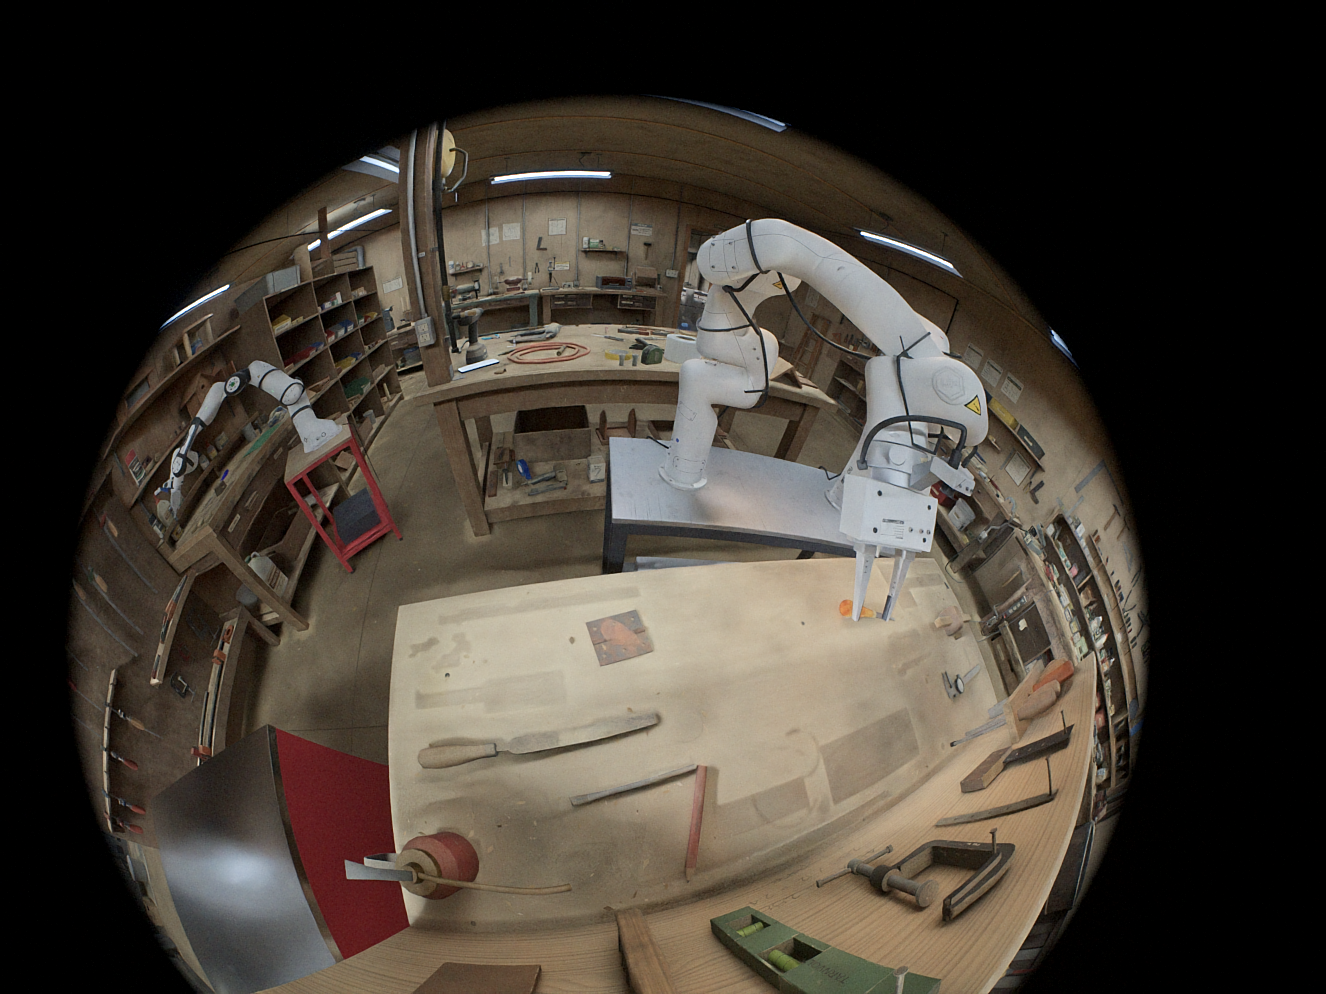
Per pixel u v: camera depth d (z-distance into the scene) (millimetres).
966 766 306
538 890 197
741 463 841
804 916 191
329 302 921
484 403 1054
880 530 261
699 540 1731
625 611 495
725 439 1953
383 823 553
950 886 102
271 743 329
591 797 371
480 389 935
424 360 800
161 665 452
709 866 339
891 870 161
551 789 378
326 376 1317
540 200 1445
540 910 307
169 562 547
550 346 1111
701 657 467
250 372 464
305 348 1032
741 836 357
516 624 476
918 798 327
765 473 830
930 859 149
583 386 1079
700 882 329
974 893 66
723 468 818
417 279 498
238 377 412
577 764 394
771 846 349
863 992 58
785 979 102
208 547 664
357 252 1196
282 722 1132
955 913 68
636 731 416
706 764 400
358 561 1585
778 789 384
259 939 152
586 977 178
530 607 490
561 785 381
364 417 2113
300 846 285
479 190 1052
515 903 309
